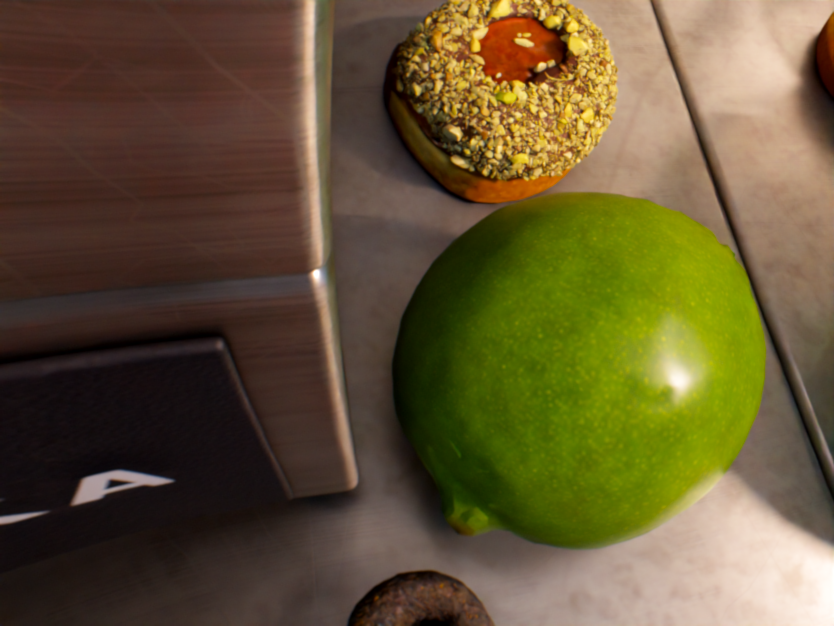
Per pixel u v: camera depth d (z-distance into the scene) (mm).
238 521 119
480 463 110
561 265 120
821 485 183
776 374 195
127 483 79
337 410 88
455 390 110
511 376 109
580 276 119
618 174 208
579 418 110
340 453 101
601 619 142
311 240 57
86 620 105
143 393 62
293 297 62
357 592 122
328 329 70
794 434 188
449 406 110
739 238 215
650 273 123
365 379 147
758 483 176
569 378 111
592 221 129
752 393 135
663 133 223
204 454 80
